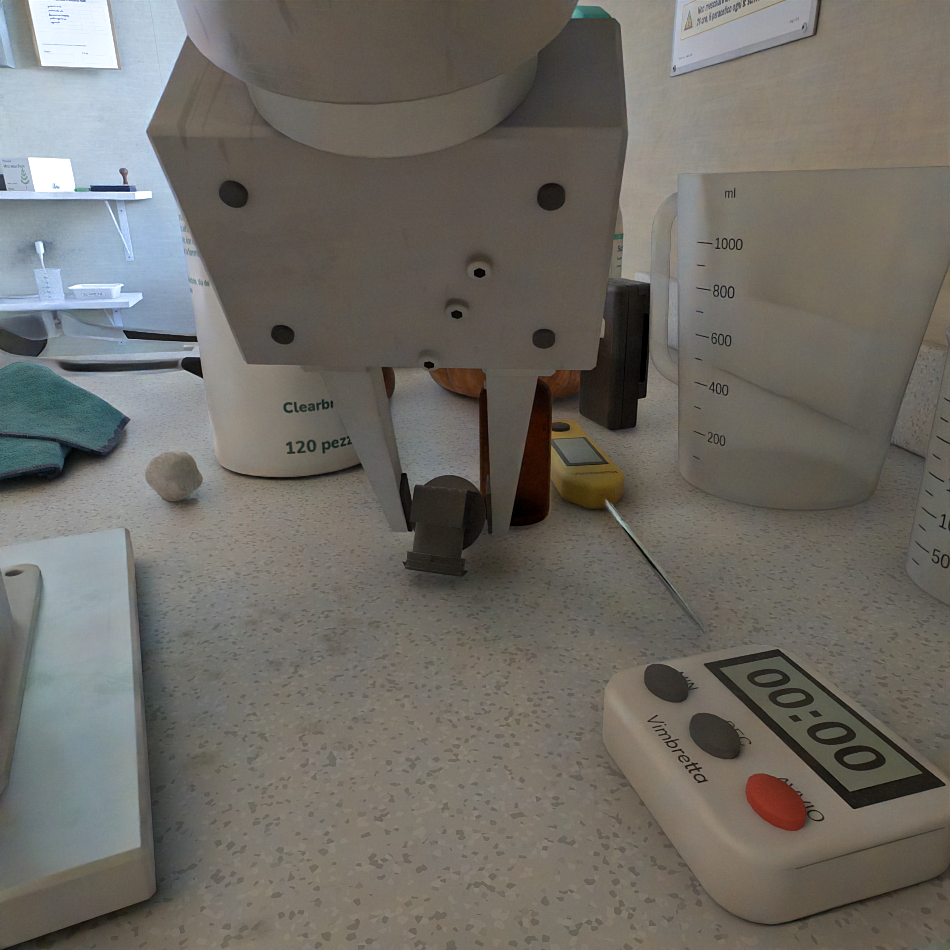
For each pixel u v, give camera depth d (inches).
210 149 6.57
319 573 12.80
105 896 6.75
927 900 7.00
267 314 8.14
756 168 24.33
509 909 6.90
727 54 25.28
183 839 7.68
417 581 12.51
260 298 7.95
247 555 13.45
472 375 21.81
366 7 4.91
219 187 6.87
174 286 108.12
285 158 6.60
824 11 20.85
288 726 9.22
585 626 11.20
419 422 20.80
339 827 7.78
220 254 7.50
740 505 15.30
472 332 8.20
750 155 24.60
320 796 8.17
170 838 7.70
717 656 9.14
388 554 13.43
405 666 10.32
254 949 6.59
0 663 8.51
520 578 12.57
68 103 98.86
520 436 10.69
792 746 7.68
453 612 11.60
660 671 8.67
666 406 22.02
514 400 10.02
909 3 18.06
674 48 28.66
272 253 7.46
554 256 7.31
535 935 6.67
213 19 5.34
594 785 8.28
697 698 8.41
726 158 25.97
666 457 17.98
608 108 6.41
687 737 7.83
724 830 6.75
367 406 10.28
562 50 6.88
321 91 5.39
